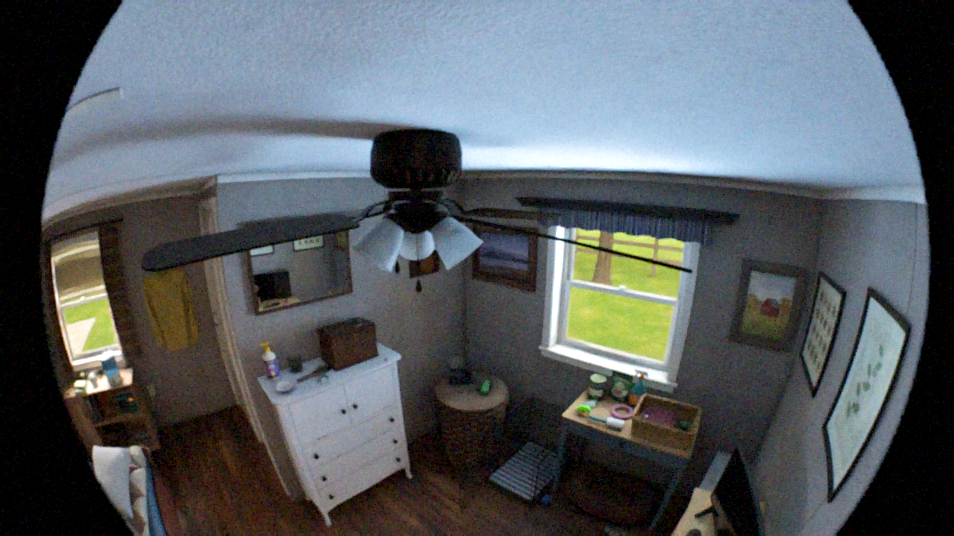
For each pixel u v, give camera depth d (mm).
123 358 1705
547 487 2094
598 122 575
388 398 1981
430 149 697
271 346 1665
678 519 1632
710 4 144
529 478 2178
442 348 2795
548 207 2176
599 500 1805
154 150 481
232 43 188
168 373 2155
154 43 128
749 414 1536
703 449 1741
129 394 1631
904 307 306
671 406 1781
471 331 2937
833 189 941
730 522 747
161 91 222
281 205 1631
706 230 1587
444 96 440
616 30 215
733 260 1562
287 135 632
